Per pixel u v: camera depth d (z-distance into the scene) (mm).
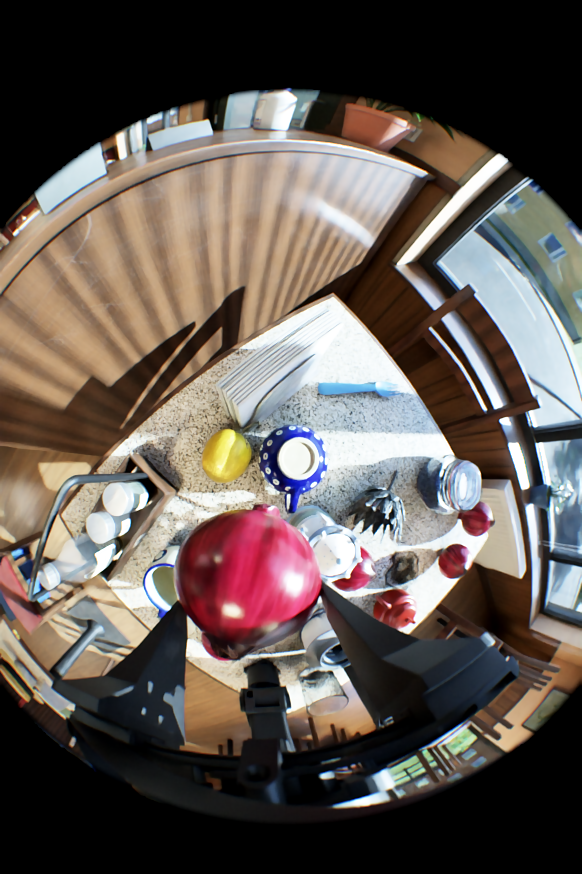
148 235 173
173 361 536
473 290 327
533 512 694
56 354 216
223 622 72
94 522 214
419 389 983
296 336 231
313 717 1039
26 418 231
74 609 804
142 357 426
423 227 388
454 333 618
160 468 319
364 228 410
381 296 775
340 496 364
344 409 372
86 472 915
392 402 390
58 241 68
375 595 369
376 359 389
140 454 304
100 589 882
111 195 65
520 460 667
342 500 364
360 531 368
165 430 323
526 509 675
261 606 74
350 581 288
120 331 309
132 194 87
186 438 328
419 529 389
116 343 326
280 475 266
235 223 247
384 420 384
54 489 860
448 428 712
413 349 849
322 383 363
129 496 234
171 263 256
